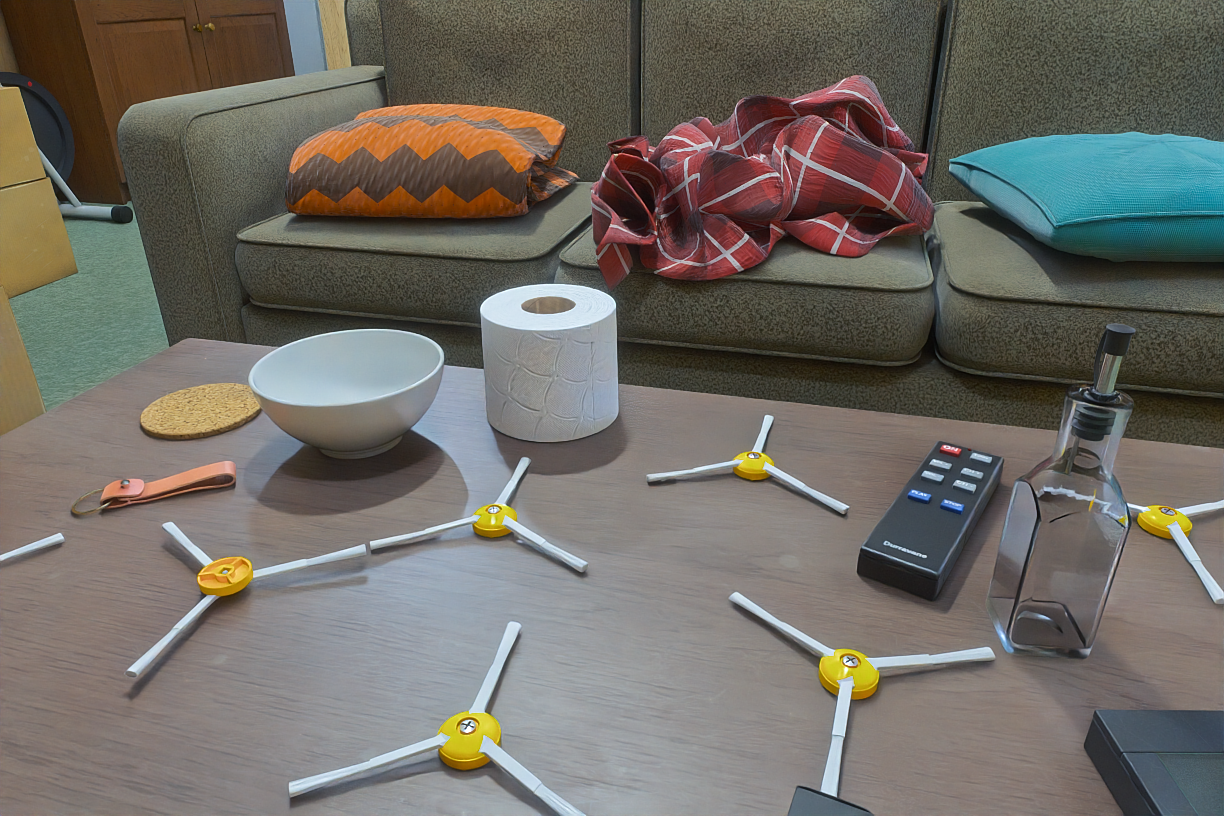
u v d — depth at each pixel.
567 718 0.434
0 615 0.507
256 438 0.703
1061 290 1.051
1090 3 1.344
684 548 0.563
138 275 2.466
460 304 1.247
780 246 1.182
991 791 0.393
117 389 0.790
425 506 0.610
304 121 1.503
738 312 1.140
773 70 1.506
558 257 1.281
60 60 3.055
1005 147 1.255
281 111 1.451
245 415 0.728
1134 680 0.455
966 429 0.710
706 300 1.145
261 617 0.504
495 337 0.671
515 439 0.699
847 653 0.456
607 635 0.489
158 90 3.341
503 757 0.401
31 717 0.436
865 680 0.443
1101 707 0.438
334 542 0.572
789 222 1.166
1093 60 1.374
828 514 0.598
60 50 3.037
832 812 0.331
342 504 0.613
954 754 0.412
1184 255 1.033
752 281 1.127
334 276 1.280
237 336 1.414
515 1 1.569
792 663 0.468
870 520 0.591
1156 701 0.442
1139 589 0.523
